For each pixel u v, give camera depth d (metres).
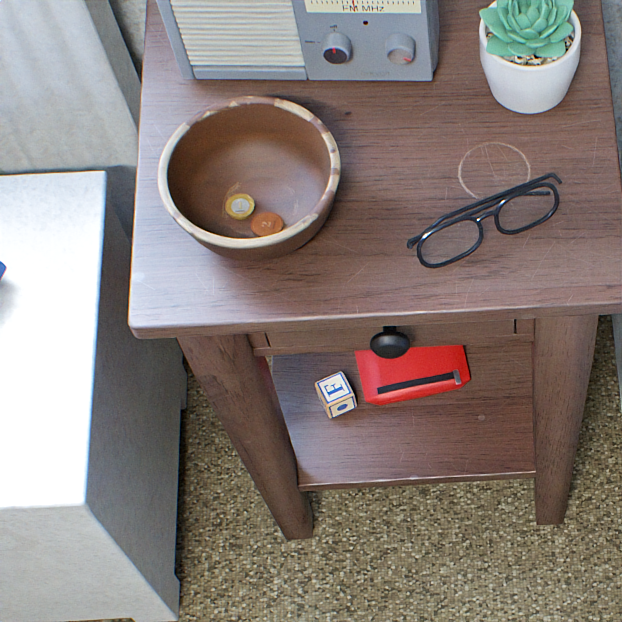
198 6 1.044
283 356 1.511
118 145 1.386
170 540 1.503
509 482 1.614
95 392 1.203
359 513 1.597
